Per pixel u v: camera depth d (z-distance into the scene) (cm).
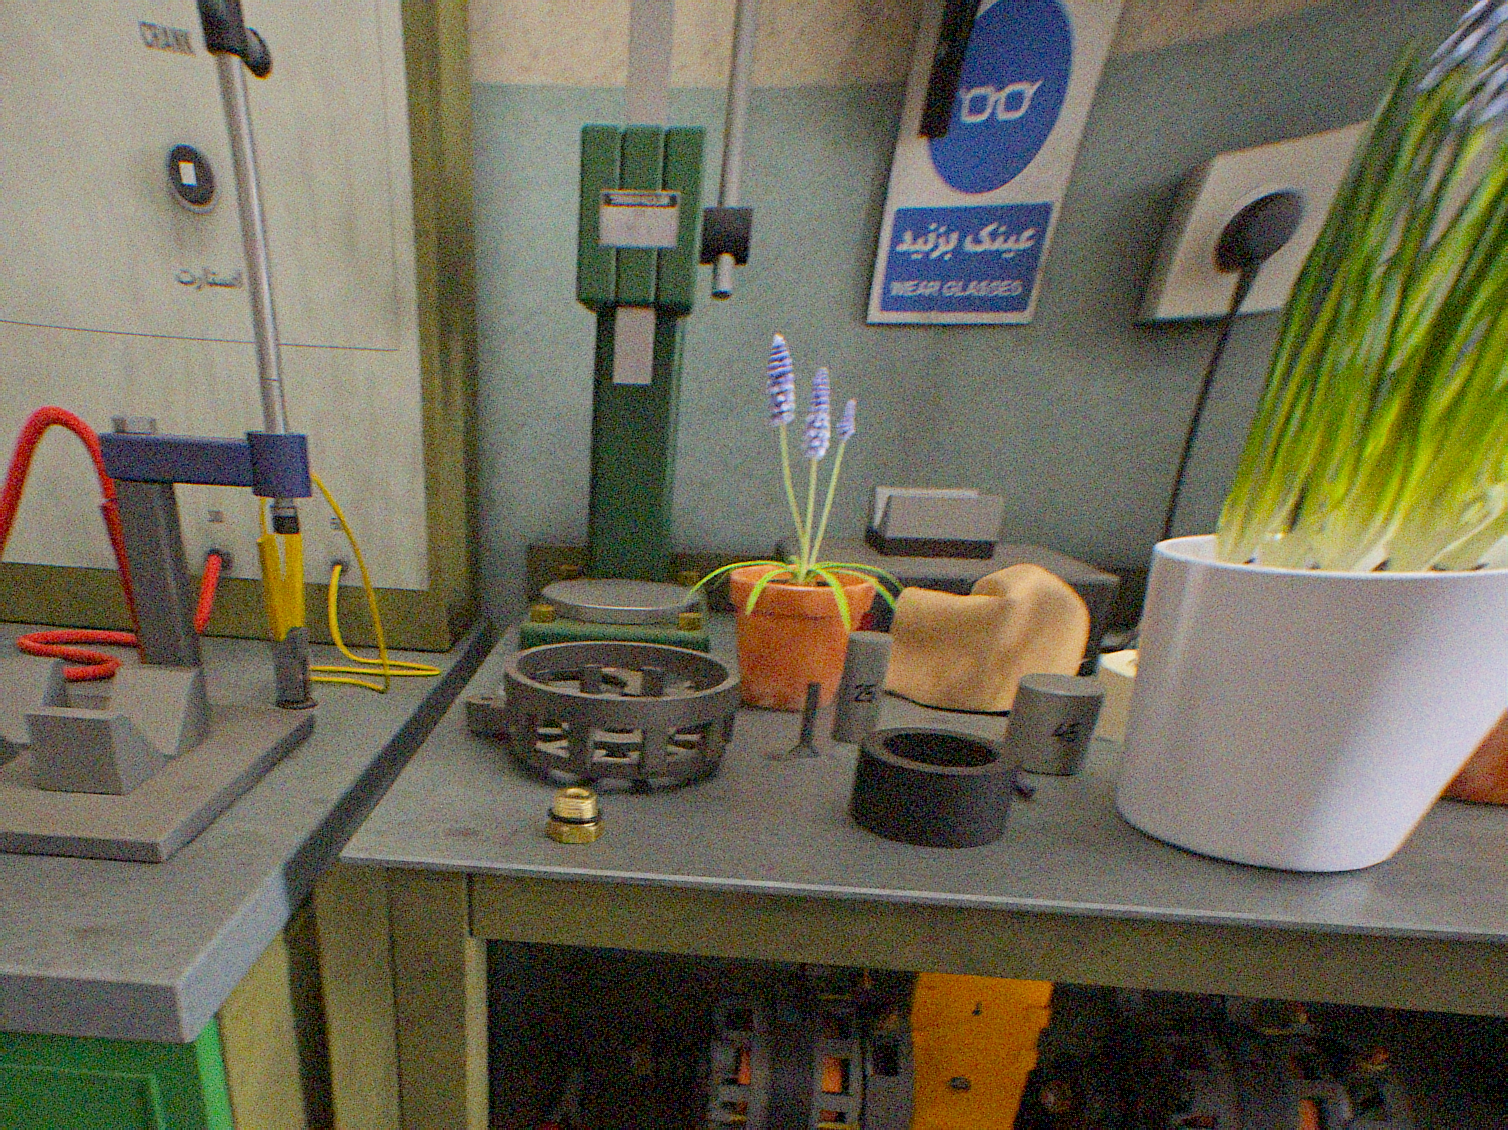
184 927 41.2
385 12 67.3
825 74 79.6
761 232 83.7
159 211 73.0
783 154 81.5
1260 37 78.2
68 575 85.0
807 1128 71.5
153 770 52.9
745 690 67.2
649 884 42.9
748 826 47.9
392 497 79.8
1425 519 40.2
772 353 58.6
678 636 72.1
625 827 47.3
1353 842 43.8
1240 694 42.5
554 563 95.0
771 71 79.7
